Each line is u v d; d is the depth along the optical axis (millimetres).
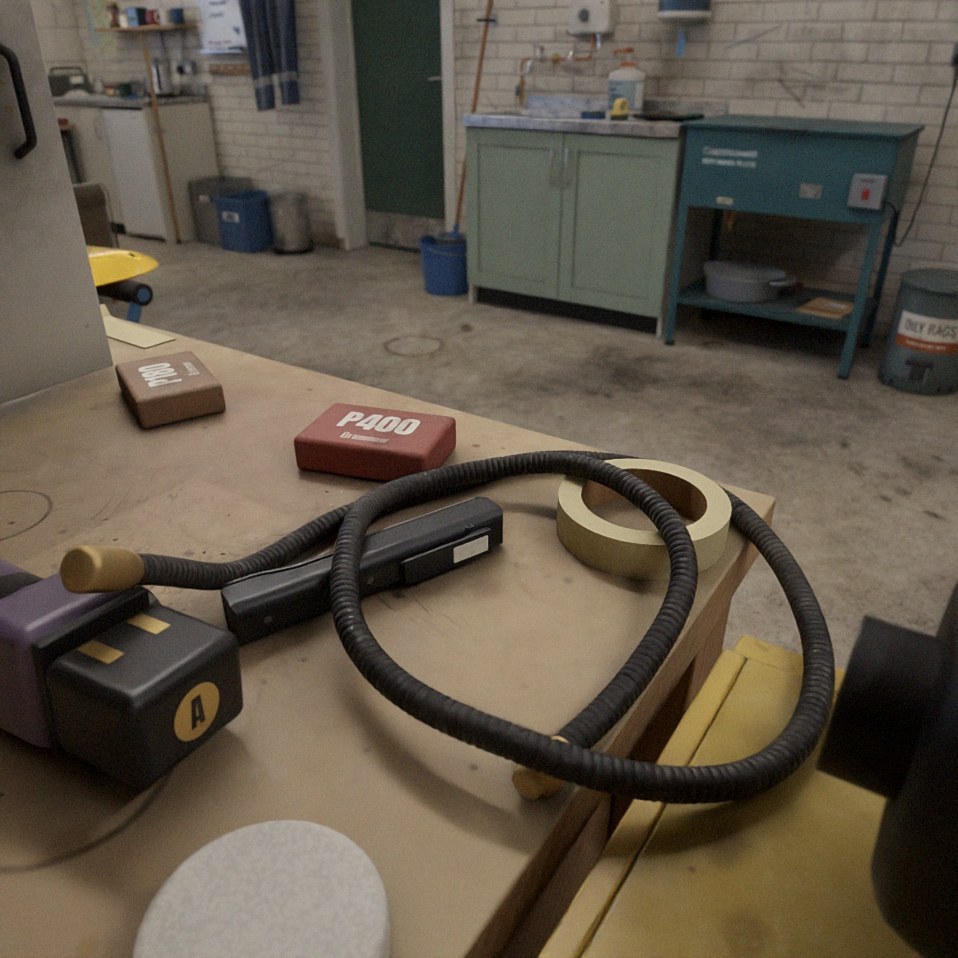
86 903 277
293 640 402
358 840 300
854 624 1803
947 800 179
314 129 4915
